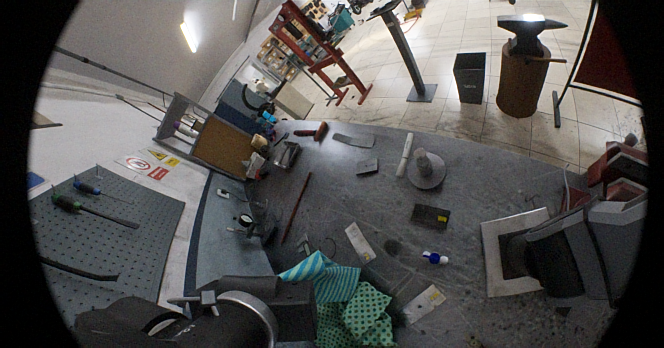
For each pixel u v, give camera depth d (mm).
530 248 93
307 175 632
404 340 198
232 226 654
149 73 1145
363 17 4607
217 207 708
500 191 205
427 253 247
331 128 658
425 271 245
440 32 1600
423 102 1417
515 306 112
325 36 1327
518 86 566
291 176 718
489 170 231
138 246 208
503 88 705
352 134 550
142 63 894
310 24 1209
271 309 93
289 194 668
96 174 185
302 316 95
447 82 1289
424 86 1398
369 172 432
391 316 240
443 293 205
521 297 113
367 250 338
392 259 298
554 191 128
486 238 188
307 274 200
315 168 614
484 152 248
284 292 116
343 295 267
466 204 244
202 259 369
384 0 4346
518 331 87
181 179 667
